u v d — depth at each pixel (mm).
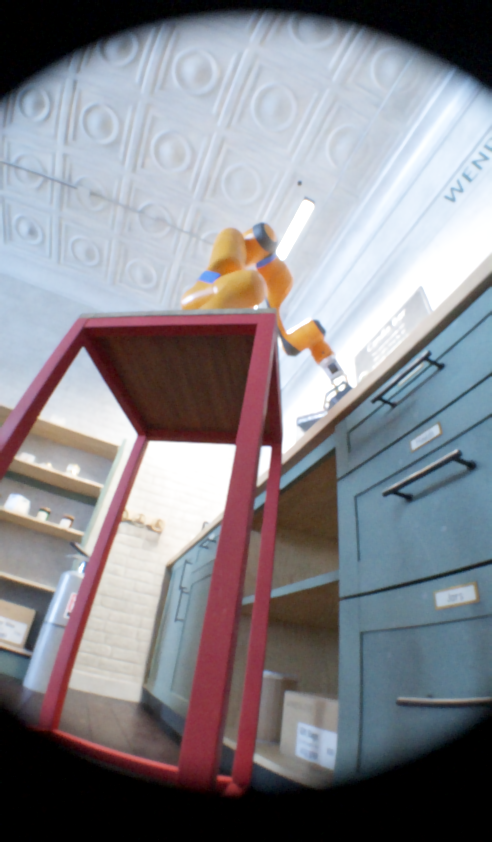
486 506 429
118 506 750
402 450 618
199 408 798
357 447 758
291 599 906
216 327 575
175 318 592
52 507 2338
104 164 2570
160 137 2389
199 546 1625
